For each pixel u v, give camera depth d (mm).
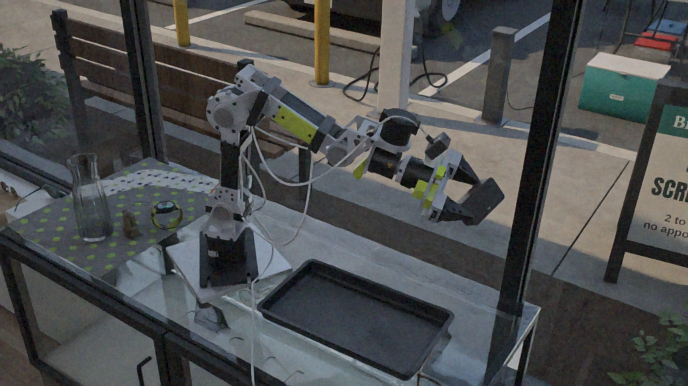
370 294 1434
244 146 1342
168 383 1404
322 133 1253
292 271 1497
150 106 2125
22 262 1569
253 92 1243
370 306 1401
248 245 1545
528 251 1538
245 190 1438
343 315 1374
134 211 1704
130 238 1592
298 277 1459
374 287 1426
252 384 1219
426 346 1301
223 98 1277
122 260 1522
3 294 2648
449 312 1350
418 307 1383
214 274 1447
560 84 1316
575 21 1265
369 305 1404
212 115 1303
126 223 1570
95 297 1429
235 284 1433
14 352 2568
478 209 1258
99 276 1469
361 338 1316
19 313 1716
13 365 2509
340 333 1327
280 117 1260
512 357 1325
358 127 1306
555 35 1279
